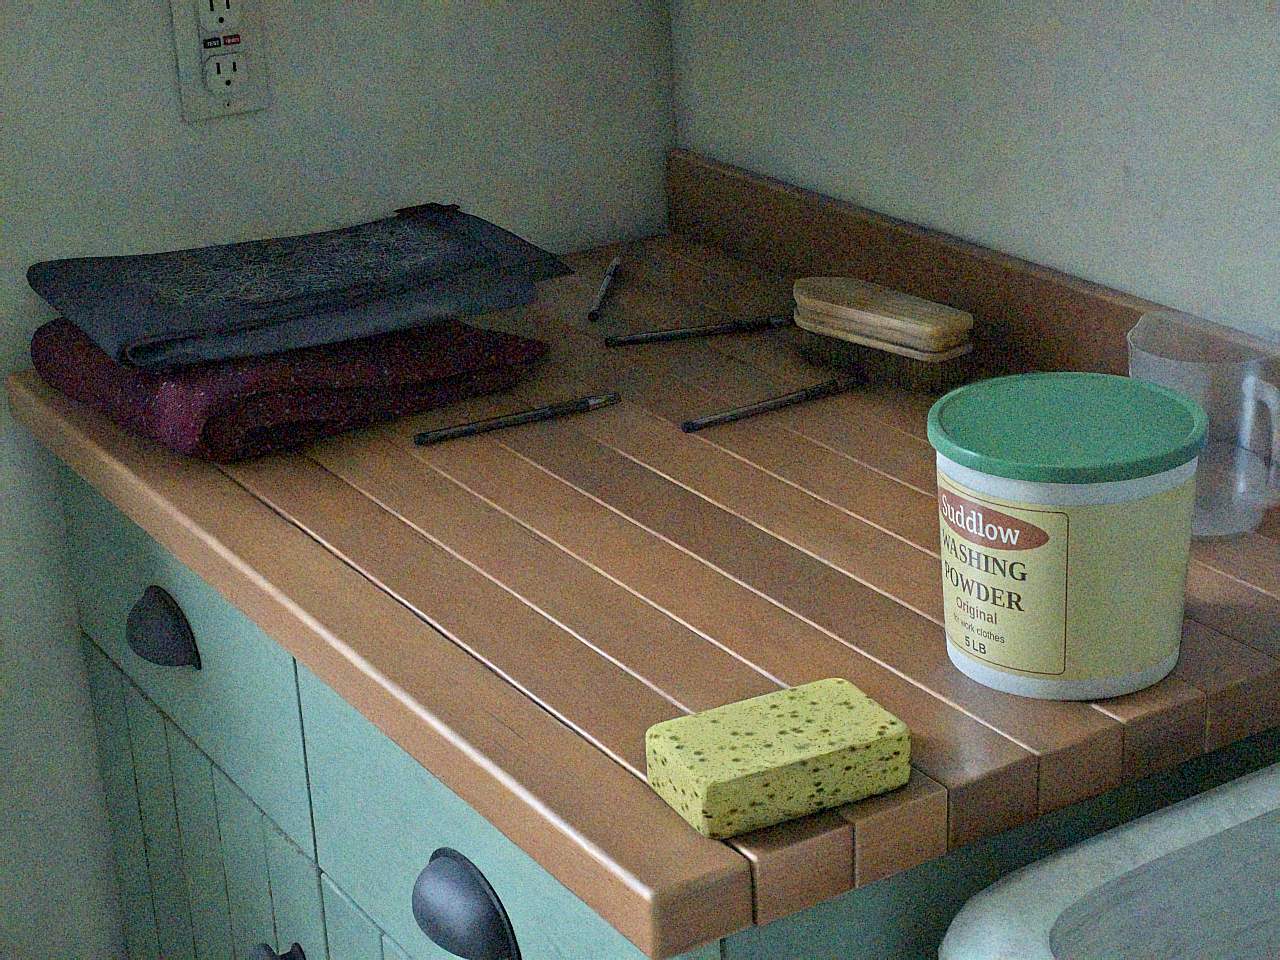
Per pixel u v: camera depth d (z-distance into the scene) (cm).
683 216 199.0
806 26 181.2
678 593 131.8
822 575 133.2
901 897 112.1
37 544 181.2
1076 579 114.6
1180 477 114.8
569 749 115.2
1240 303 148.3
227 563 140.2
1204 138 147.6
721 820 105.8
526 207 195.5
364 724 134.3
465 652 126.2
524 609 130.8
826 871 107.3
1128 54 151.7
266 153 181.8
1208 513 139.1
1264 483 142.8
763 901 105.8
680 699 119.7
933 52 168.7
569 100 194.7
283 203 183.8
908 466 148.2
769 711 111.4
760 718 110.8
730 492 145.5
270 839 153.7
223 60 176.6
